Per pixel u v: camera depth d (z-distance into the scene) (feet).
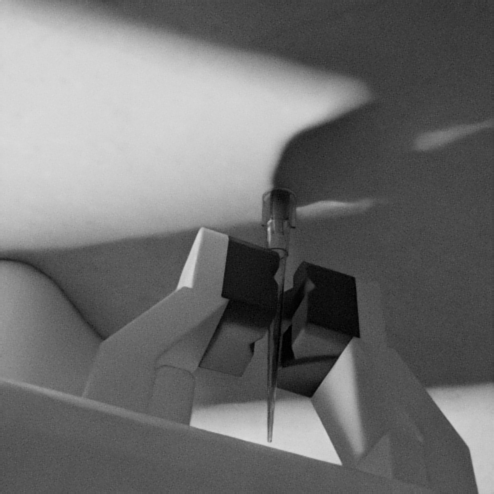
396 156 0.425
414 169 0.433
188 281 0.371
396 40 0.358
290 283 0.542
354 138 0.415
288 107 0.398
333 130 0.410
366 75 0.377
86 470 0.229
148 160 0.439
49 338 0.528
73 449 0.233
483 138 0.409
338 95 0.389
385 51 0.364
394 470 0.307
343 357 0.375
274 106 0.398
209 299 0.349
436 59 0.366
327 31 0.356
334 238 0.494
